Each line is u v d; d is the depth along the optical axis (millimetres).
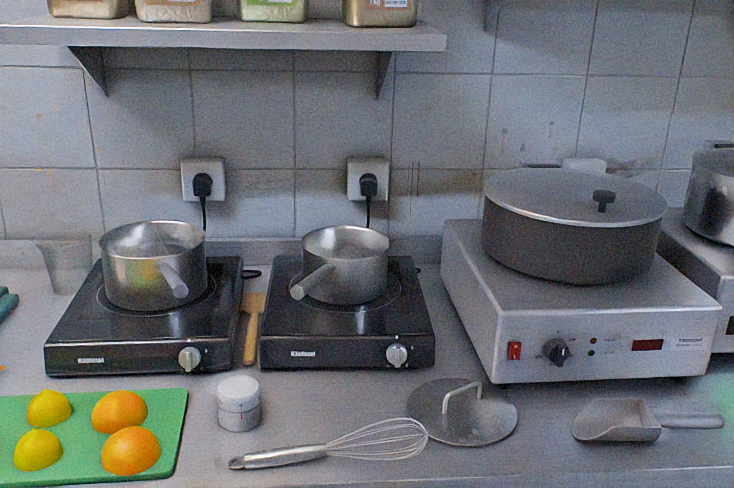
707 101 1463
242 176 1433
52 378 1078
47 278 1406
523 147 1466
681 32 1400
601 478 920
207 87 1356
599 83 1426
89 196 1420
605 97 1439
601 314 1030
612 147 1484
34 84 1323
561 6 1358
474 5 1342
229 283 1263
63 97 1338
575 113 1447
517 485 911
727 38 1414
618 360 1067
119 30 1055
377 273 1200
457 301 1266
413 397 1046
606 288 1094
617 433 943
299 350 1102
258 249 1479
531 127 1450
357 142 1428
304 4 1187
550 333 1033
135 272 1125
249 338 1180
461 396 1042
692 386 1109
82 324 1108
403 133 1429
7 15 1271
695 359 1082
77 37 1053
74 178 1402
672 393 1089
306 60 1353
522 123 1444
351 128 1415
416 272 1344
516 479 906
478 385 1026
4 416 968
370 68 1370
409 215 1503
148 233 1278
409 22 1174
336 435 969
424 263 1531
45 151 1375
